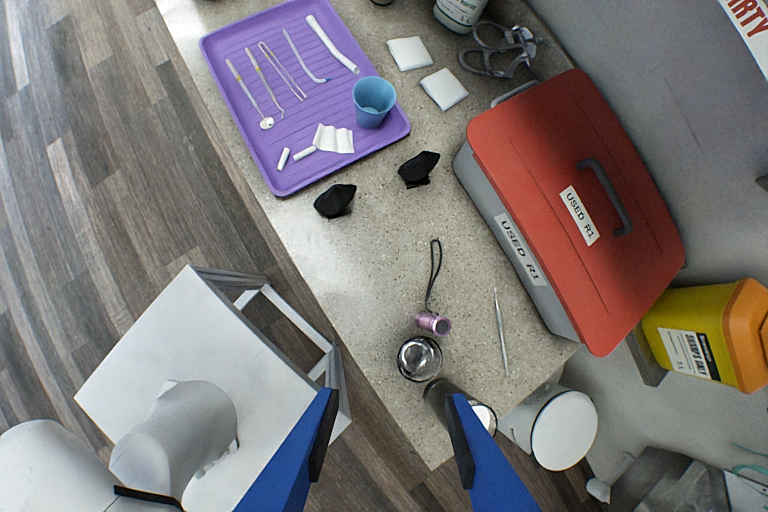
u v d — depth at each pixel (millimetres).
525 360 522
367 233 507
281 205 492
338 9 552
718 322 371
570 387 1187
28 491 170
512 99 443
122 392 516
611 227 445
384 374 484
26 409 1068
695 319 414
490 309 523
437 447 481
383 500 1292
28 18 1271
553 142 445
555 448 878
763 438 437
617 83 469
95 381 508
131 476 296
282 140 501
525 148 435
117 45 1350
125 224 1269
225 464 531
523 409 1003
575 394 931
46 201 1208
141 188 1299
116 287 1230
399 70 553
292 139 504
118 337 1205
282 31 525
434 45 572
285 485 50
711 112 351
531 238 418
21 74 1238
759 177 322
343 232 502
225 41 507
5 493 158
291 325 1336
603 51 457
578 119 460
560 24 496
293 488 50
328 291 487
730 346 353
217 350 559
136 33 1374
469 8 516
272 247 1363
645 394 778
